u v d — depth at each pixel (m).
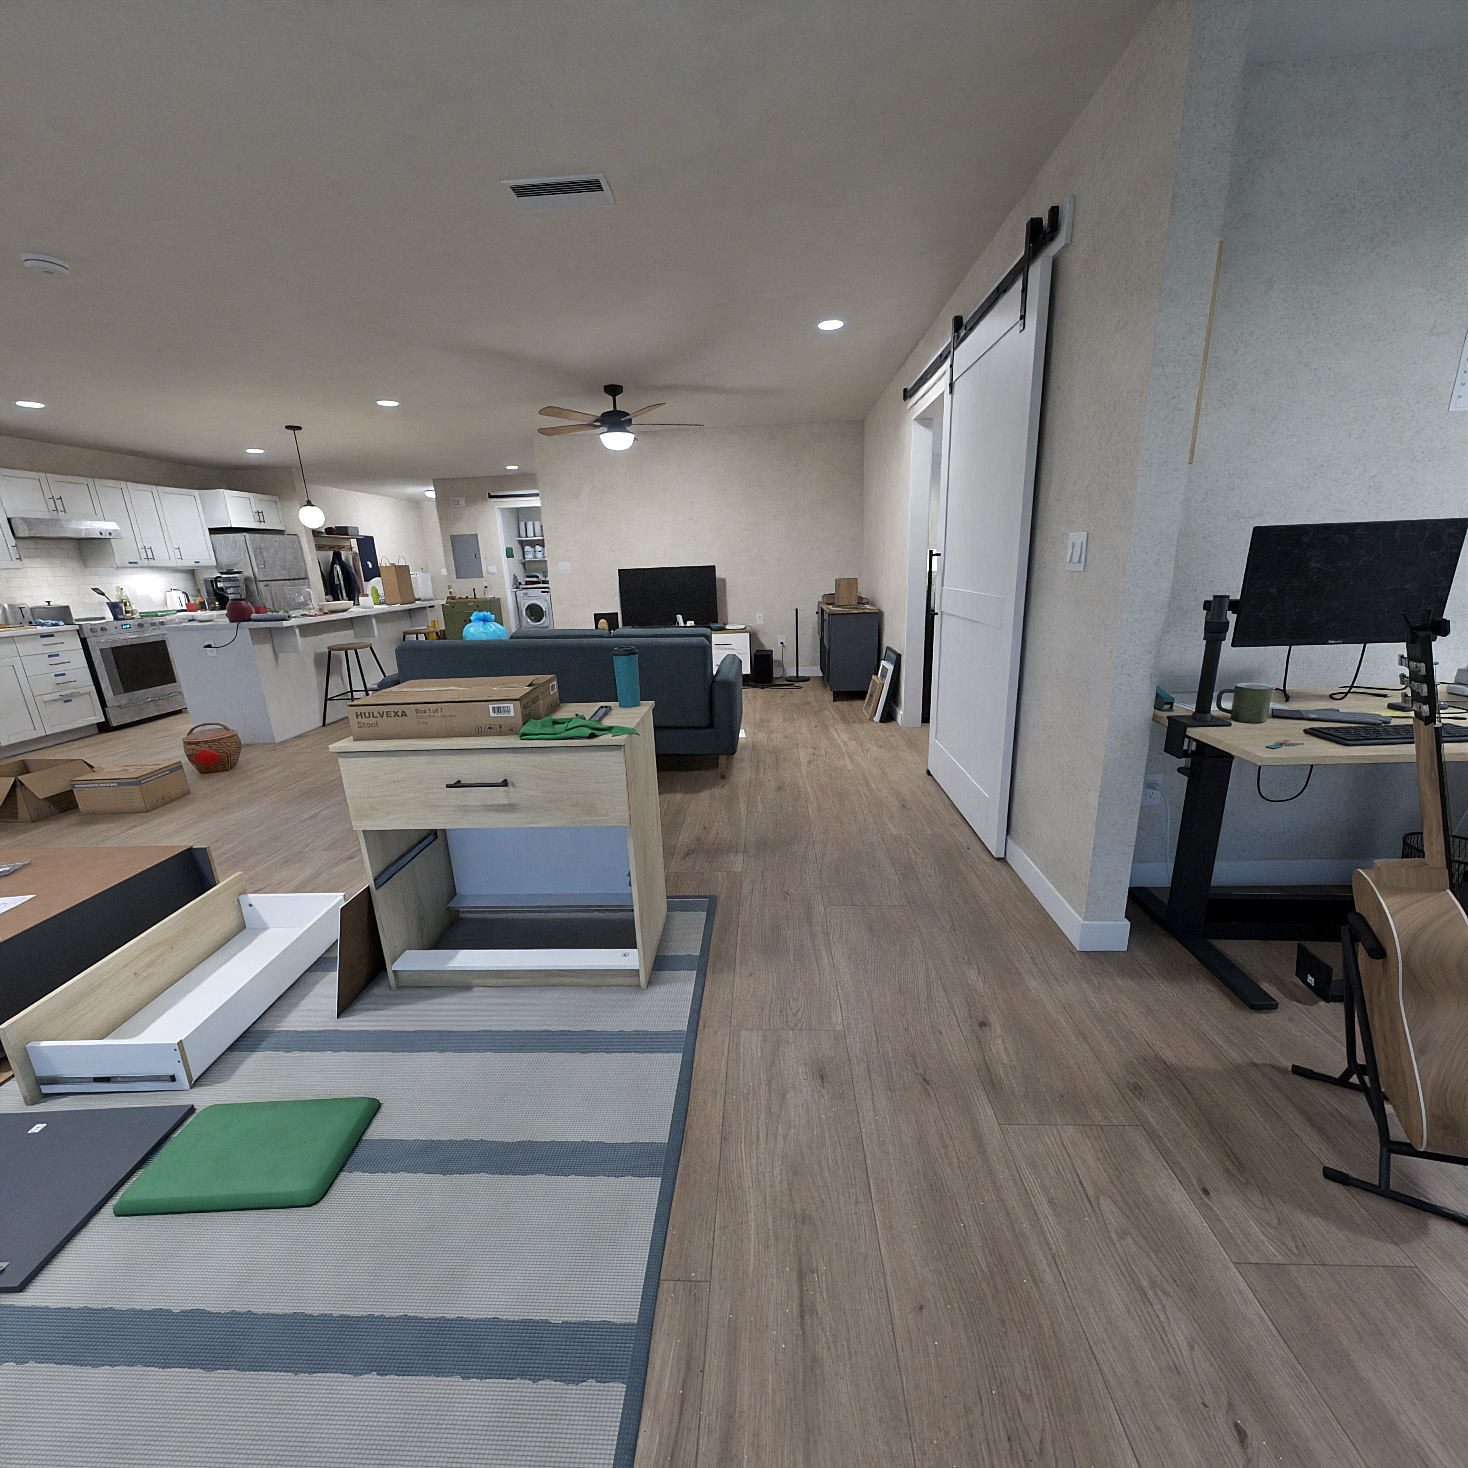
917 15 1.505
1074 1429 0.915
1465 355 1.854
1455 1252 1.118
